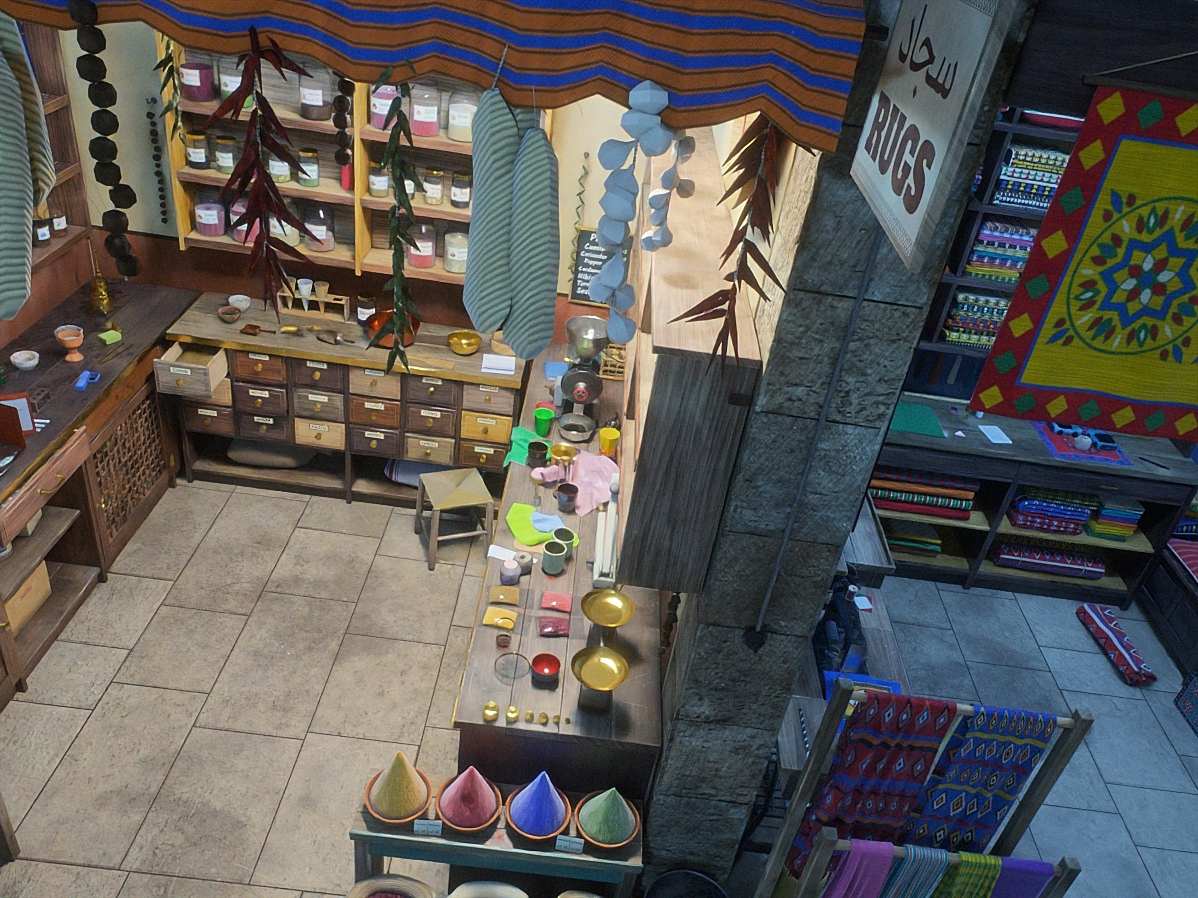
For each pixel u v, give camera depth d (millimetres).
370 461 4980
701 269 2396
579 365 3829
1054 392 1944
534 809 2628
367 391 4424
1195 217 1738
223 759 3464
